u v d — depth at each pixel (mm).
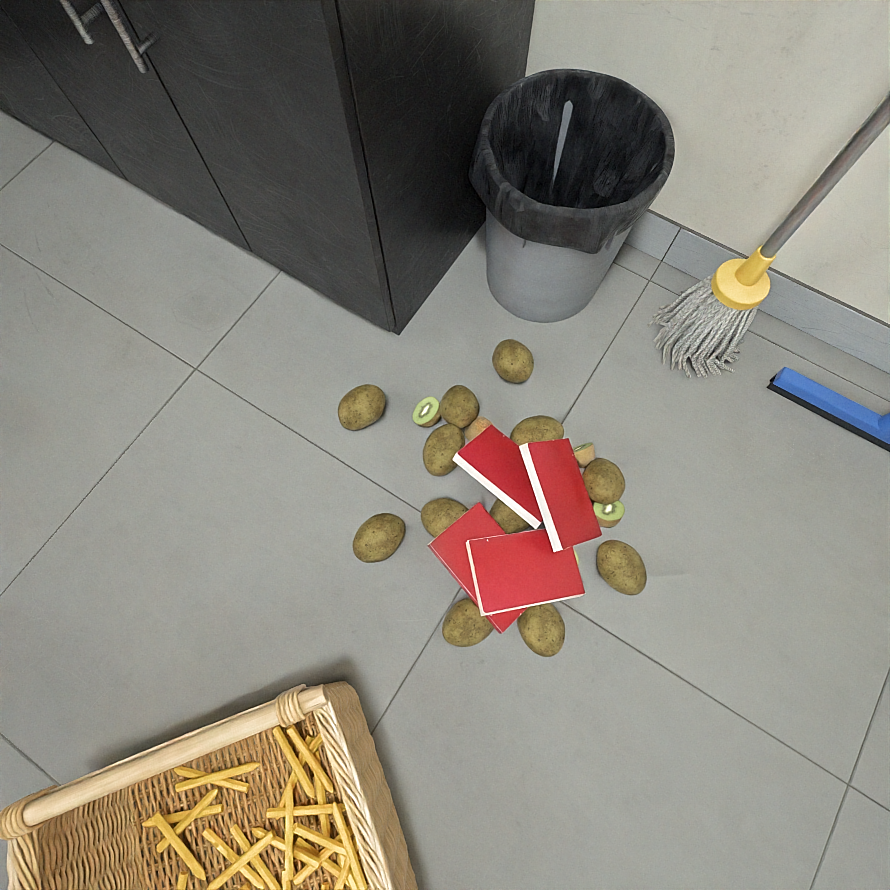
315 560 948
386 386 1051
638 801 831
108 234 1166
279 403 1041
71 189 1205
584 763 847
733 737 858
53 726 868
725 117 837
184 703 877
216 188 940
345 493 985
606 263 942
